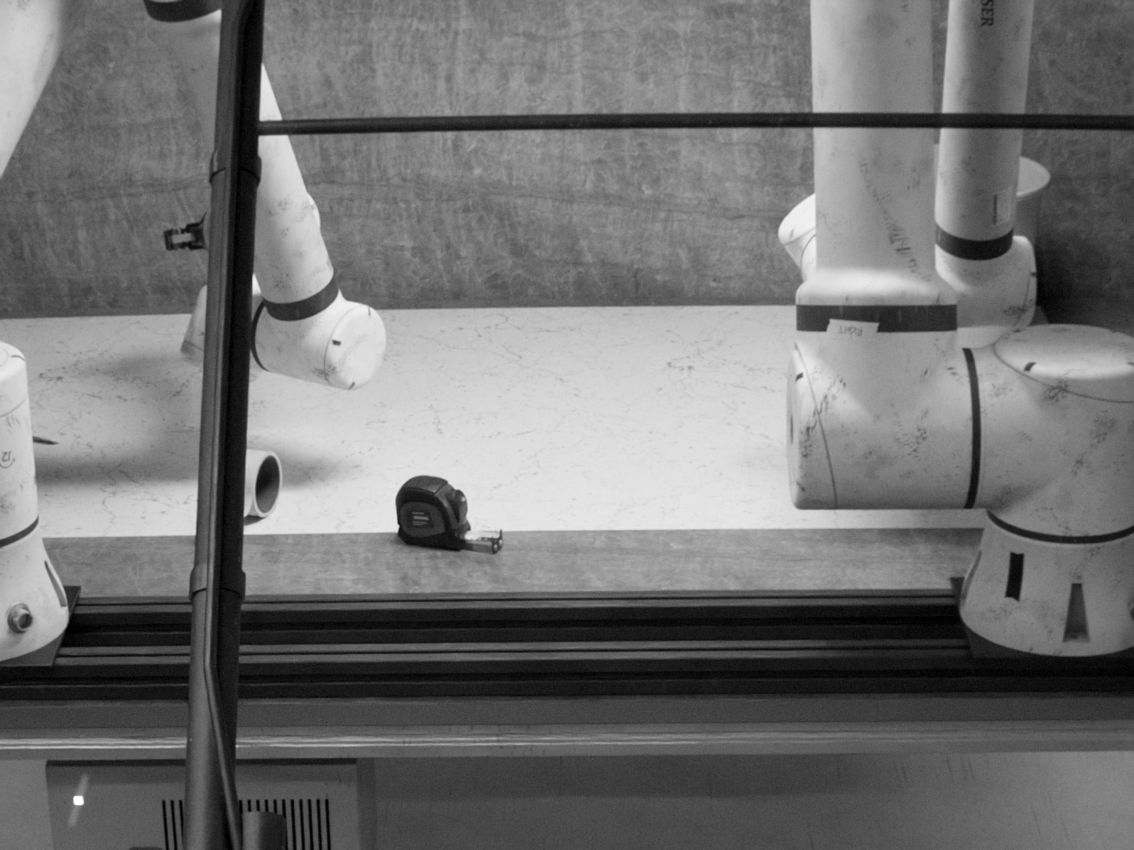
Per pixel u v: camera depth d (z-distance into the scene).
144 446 3.522
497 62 3.854
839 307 2.706
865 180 2.694
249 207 1.367
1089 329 2.788
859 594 2.942
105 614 2.972
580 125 1.377
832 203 2.718
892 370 2.701
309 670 2.847
